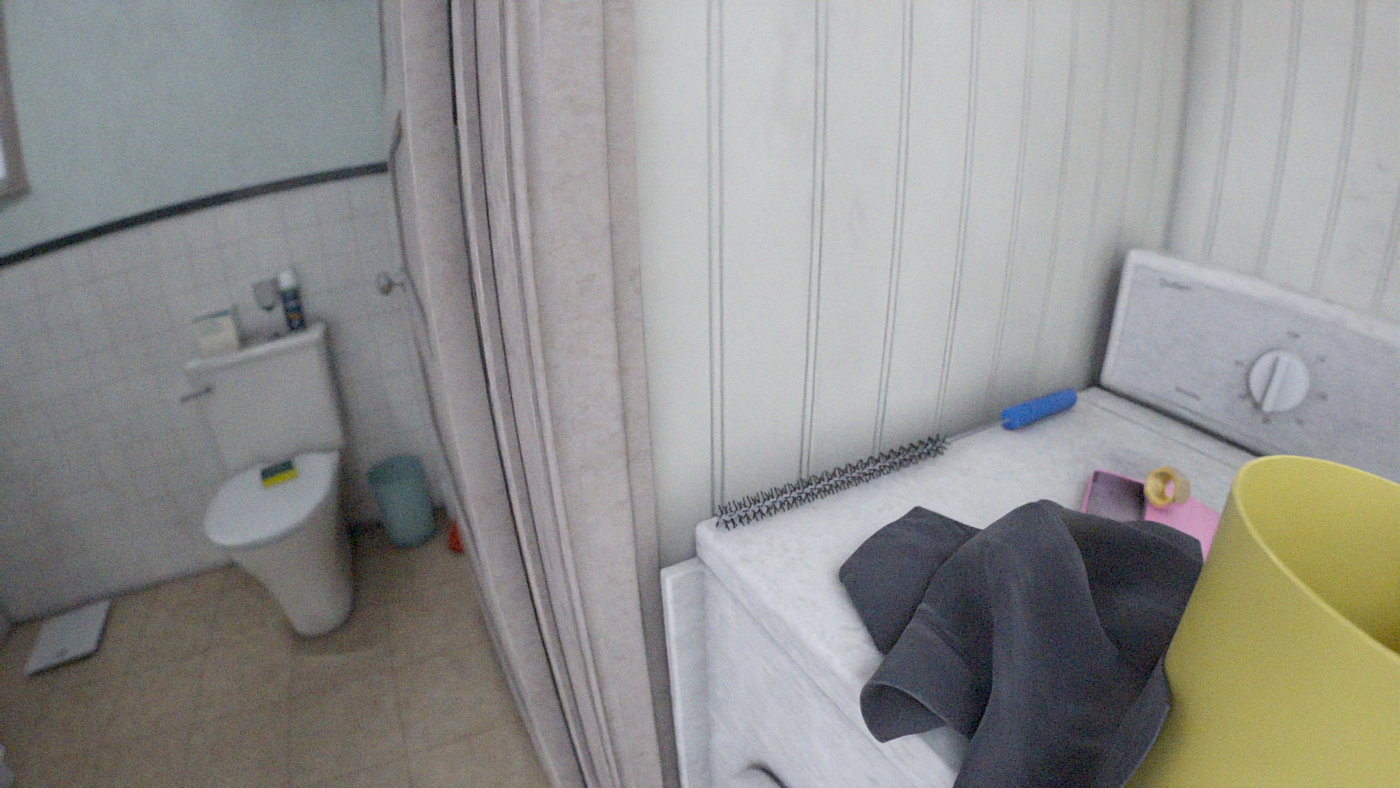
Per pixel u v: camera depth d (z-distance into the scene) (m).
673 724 0.520
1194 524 0.364
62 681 1.133
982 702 0.248
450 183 0.393
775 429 0.452
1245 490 0.170
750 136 0.341
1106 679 0.257
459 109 0.325
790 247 0.391
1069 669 0.258
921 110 0.395
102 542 1.427
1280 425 0.458
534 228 0.296
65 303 1.137
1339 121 0.434
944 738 0.247
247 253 1.420
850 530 0.397
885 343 0.475
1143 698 0.189
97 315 1.211
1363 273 0.467
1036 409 0.541
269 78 1.241
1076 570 0.275
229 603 1.548
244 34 1.143
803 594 0.340
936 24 0.367
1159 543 0.296
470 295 0.437
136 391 1.361
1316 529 0.174
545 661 0.628
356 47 1.334
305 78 1.298
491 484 0.513
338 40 1.297
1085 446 0.508
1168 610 0.266
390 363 1.807
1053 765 0.224
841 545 0.382
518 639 0.597
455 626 1.551
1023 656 0.247
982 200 0.466
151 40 0.999
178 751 1.045
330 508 1.381
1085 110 0.491
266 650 1.393
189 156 1.207
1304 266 0.532
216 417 1.392
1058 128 0.480
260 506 1.256
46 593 1.337
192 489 1.571
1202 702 0.143
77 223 1.080
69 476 1.299
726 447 0.435
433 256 0.409
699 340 0.386
